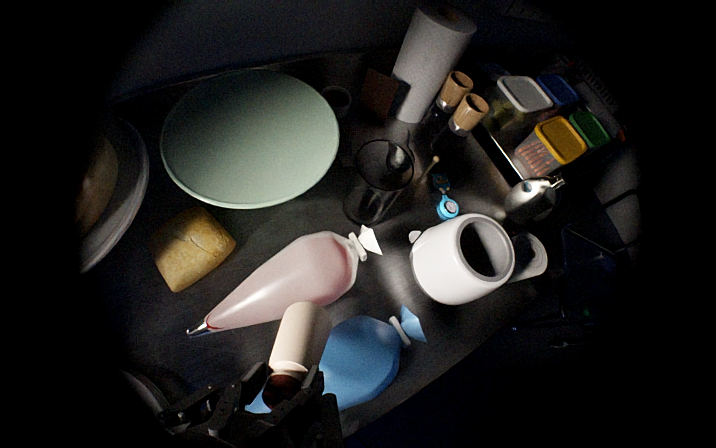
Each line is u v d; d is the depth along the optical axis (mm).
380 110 552
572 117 644
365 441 1027
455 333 424
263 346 356
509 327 1286
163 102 461
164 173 428
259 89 424
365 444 1022
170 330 335
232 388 185
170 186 422
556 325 1026
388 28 588
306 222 450
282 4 433
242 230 420
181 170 334
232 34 439
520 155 656
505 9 533
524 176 625
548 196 450
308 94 442
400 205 506
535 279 504
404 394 368
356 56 597
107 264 346
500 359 1306
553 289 1568
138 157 327
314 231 446
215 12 388
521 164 641
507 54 840
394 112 597
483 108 483
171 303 350
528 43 879
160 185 418
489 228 371
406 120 603
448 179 562
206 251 362
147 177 318
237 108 397
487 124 677
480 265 409
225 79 418
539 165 659
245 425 146
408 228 489
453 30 404
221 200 330
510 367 1297
